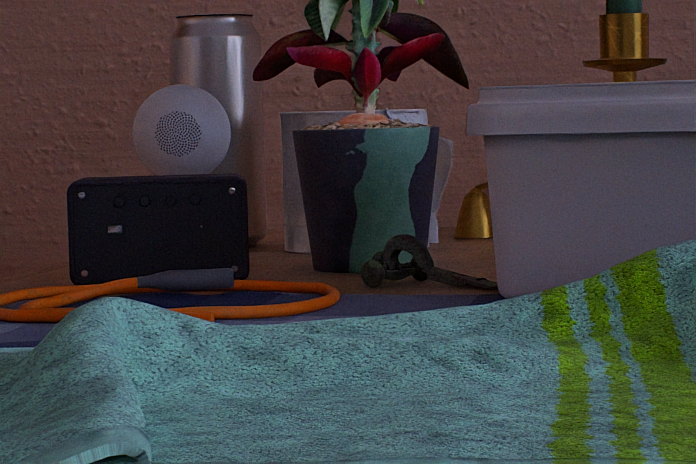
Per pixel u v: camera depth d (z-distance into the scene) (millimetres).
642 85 872
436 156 1153
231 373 627
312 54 1120
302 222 1296
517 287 924
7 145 1644
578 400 581
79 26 1626
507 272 927
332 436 536
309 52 1119
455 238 1412
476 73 1569
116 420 496
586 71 1554
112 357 578
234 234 1066
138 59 1619
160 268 1065
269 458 505
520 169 914
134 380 615
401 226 1129
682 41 1539
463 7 1568
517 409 571
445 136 1577
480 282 1009
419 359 634
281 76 1598
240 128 1357
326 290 964
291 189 1306
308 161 1134
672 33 1540
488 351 637
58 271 1203
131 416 505
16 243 1648
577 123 885
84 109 1630
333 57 1127
